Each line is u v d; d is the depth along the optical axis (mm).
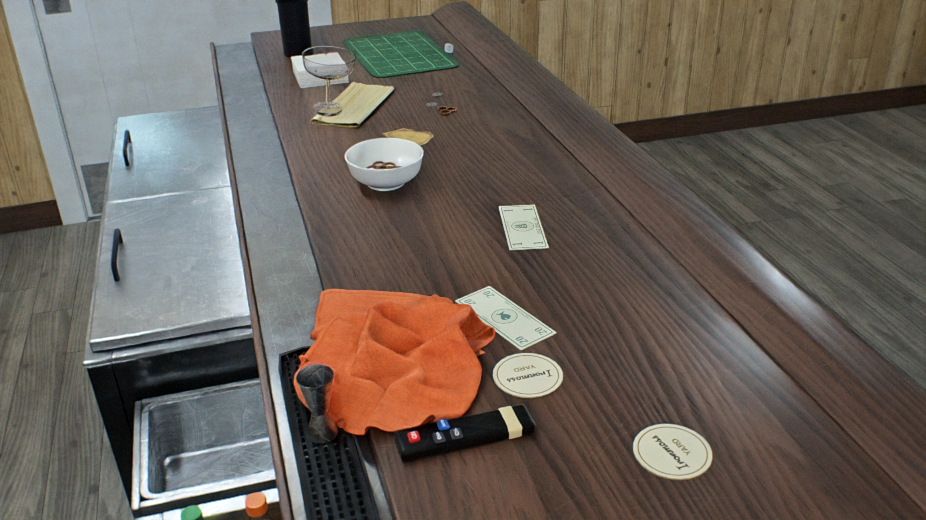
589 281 1356
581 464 1014
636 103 4365
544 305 1300
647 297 1315
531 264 1402
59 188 3693
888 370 1103
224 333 1619
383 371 1146
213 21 3562
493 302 1307
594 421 1078
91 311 1686
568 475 999
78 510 2356
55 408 2725
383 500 1007
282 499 993
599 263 1402
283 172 1778
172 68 3607
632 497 969
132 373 1587
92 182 3745
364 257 1427
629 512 950
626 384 1139
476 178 1678
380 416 1067
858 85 4724
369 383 1116
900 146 4405
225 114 2064
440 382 1144
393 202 1595
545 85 2034
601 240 1466
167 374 1611
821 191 3972
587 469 1007
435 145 1817
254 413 1660
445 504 964
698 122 4512
